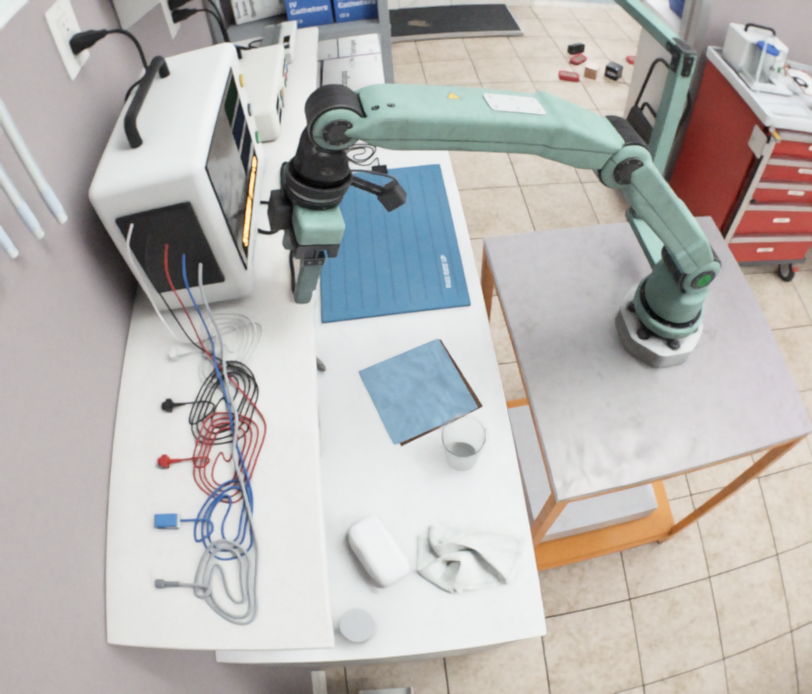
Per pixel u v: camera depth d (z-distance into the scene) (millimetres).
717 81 1693
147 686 591
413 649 847
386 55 1314
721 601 1637
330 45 1665
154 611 550
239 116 699
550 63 3191
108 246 692
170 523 590
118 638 532
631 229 1204
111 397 671
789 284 2279
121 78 710
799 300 2232
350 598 893
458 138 536
